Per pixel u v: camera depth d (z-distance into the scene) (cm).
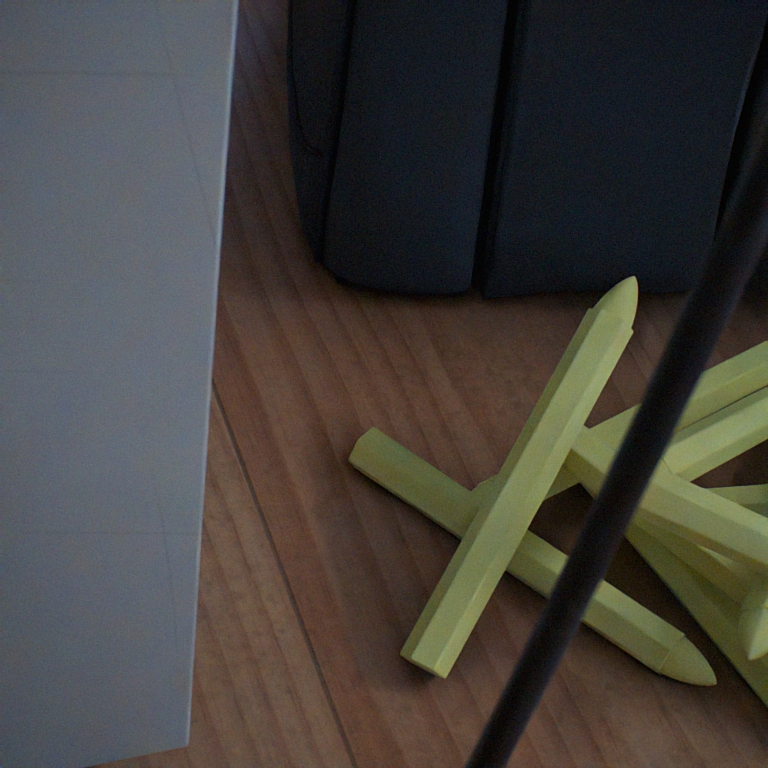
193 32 27.5
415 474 53.8
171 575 36.6
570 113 54.4
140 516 35.0
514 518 50.4
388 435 56.3
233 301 59.4
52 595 35.9
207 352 32.4
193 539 36.0
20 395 31.7
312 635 51.1
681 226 57.8
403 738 49.1
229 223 61.9
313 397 57.0
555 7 51.8
